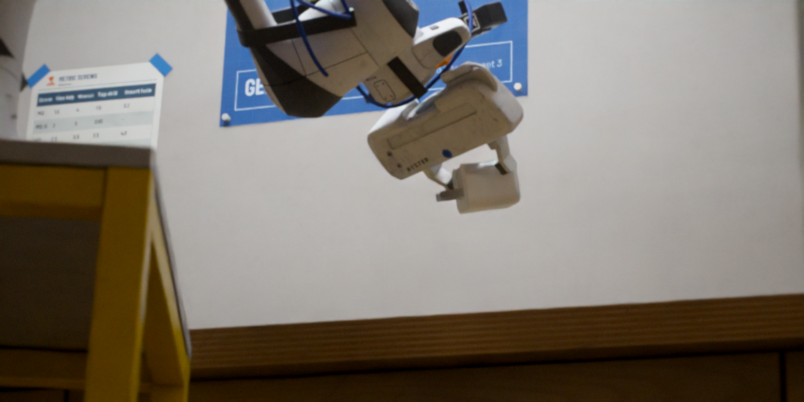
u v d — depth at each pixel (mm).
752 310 1594
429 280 2574
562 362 1671
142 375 1650
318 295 2616
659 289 2473
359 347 1690
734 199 2485
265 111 2742
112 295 1216
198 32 2824
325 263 2630
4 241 1394
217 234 2696
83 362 1651
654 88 2573
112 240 1228
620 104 2580
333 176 2673
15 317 1572
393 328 1686
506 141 2152
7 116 1474
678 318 1611
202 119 2770
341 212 2650
